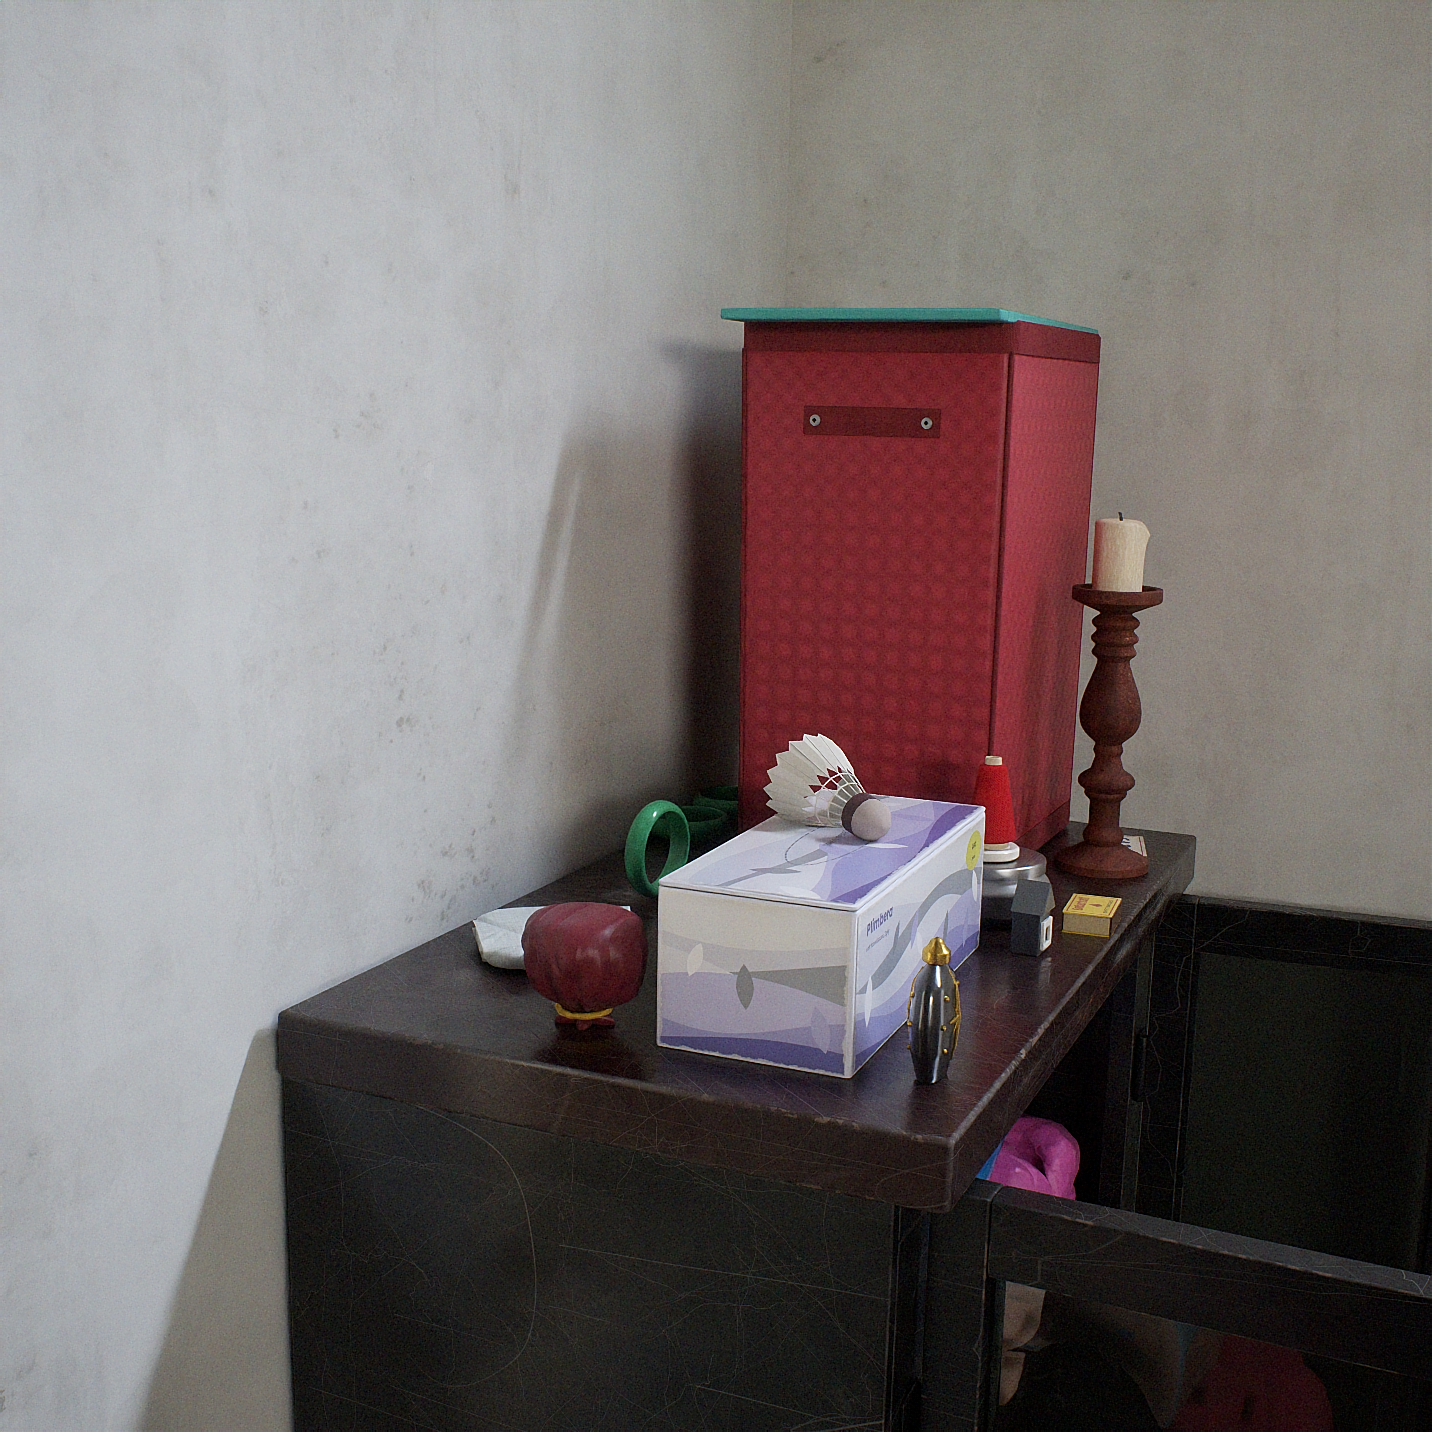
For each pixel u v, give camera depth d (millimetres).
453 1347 1074
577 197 1354
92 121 896
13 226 856
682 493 1572
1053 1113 1660
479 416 1258
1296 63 1519
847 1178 941
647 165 1454
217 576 1019
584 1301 1029
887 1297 947
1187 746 1651
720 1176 978
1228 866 1652
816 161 1709
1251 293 1565
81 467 913
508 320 1281
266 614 1062
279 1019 1085
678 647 1594
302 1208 1107
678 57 1486
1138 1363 1547
